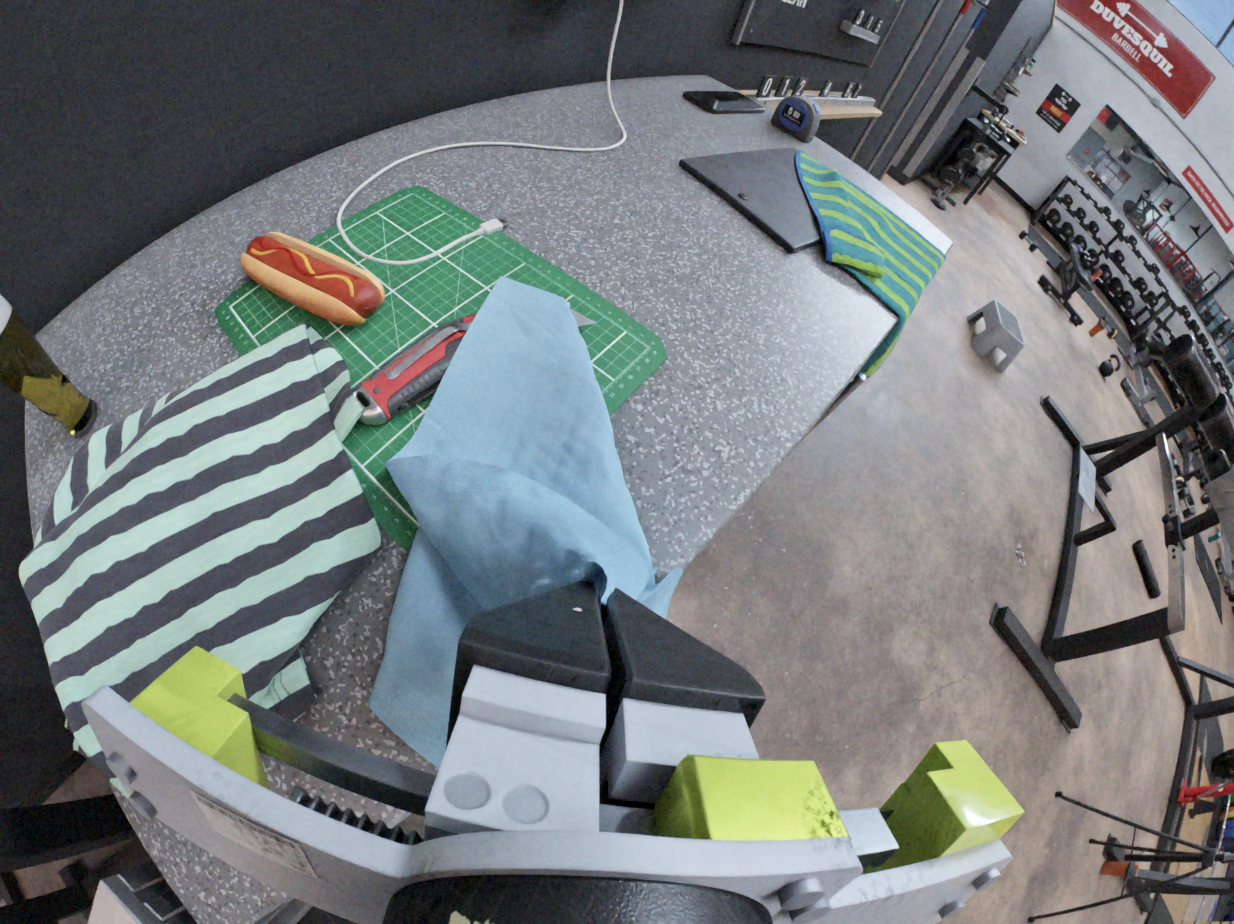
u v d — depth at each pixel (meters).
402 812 0.165
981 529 1.472
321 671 0.186
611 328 0.316
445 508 0.186
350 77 0.326
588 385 0.270
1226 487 0.622
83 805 0.253
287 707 0.164
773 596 1.197
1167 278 3.153
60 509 0.154
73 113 0.129
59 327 0.218
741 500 0.278
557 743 0.061
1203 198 2.104
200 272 0.276
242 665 0.152
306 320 0.272
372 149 0.384
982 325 2.203
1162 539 1.915
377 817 0.160
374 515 0.227
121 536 0.153
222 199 0.320
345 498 0.214
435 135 0.411
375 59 0.328
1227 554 2.144
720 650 1.104
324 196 0.338
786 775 0.052
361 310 0.259
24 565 0.119
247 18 0.198
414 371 0.247
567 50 0.478
